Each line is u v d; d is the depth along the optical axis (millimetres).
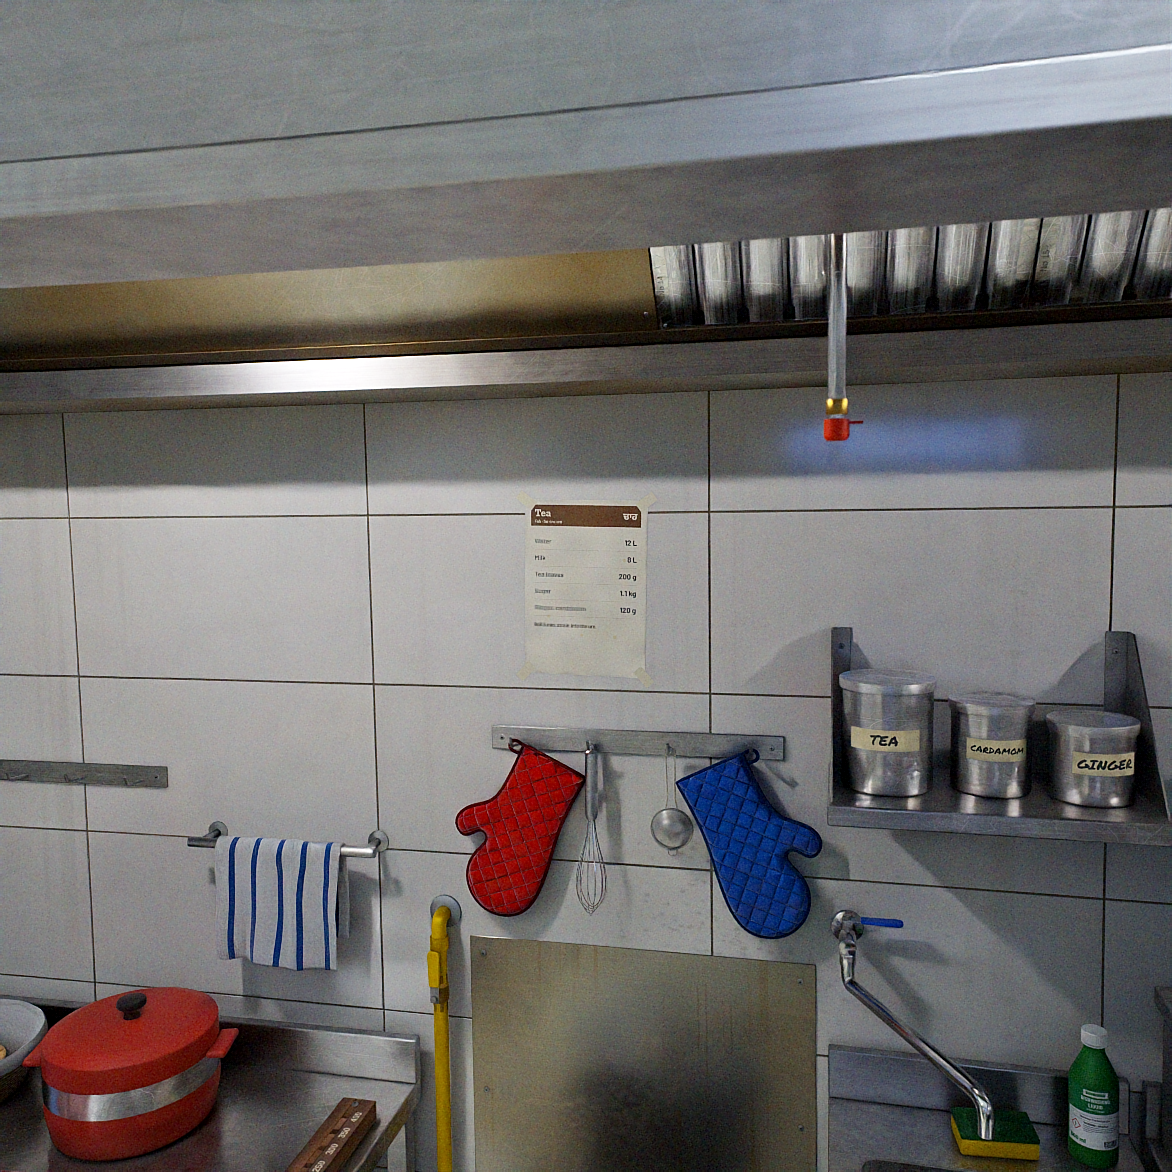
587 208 584
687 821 1775
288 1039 1935
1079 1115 1549
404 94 536
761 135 498
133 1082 1674
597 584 1770
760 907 1711
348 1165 1666
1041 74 470
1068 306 1406
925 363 1398
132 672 1991
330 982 1956
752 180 537
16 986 2115
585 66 514
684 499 1725
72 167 582
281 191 556
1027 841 1653
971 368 1439
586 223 617
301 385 1603
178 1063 1715
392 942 1920
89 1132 1670
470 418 1795
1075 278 1388
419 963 1911
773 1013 1768
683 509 1727
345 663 1891
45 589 2017
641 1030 1824
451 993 1902
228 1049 1782
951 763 1553
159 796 2002
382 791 1897
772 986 1764
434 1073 1925
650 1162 1842
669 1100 1824
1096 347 1350
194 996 1864
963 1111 1624
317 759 1921
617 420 1738
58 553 2003
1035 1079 1645
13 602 2036
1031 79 471
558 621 1792
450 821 1872
